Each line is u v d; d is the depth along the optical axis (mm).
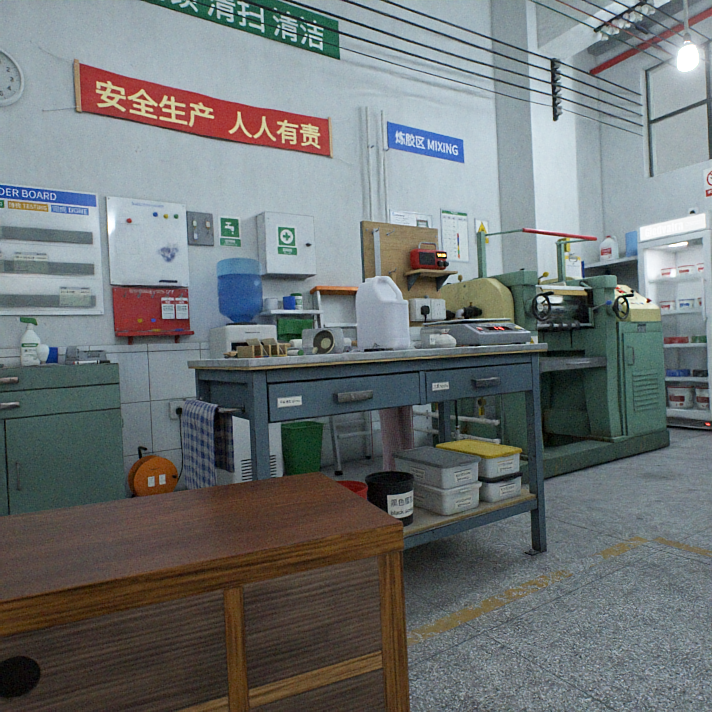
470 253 4487
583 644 1390
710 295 4159
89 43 2930
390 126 4041
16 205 2716
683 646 1360
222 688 805
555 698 1185
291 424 3493
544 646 1389
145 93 3066
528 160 4411
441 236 4308
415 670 1312
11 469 2309
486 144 4618
